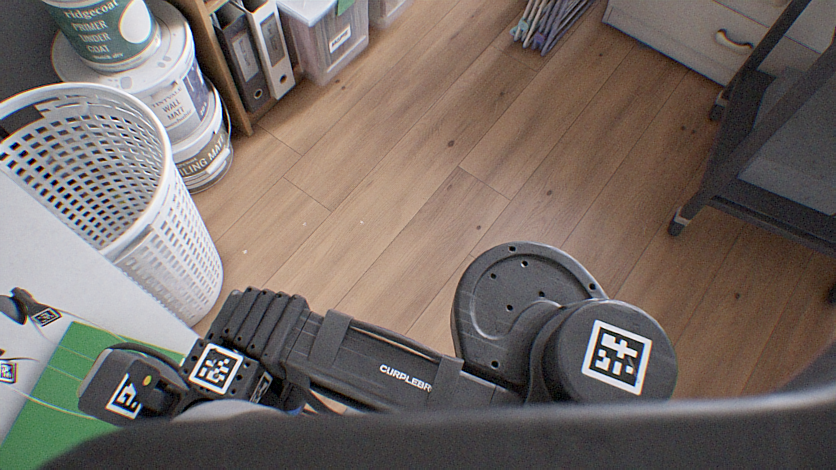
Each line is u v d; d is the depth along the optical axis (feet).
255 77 5.230
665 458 0.237
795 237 4.757
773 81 5.142
